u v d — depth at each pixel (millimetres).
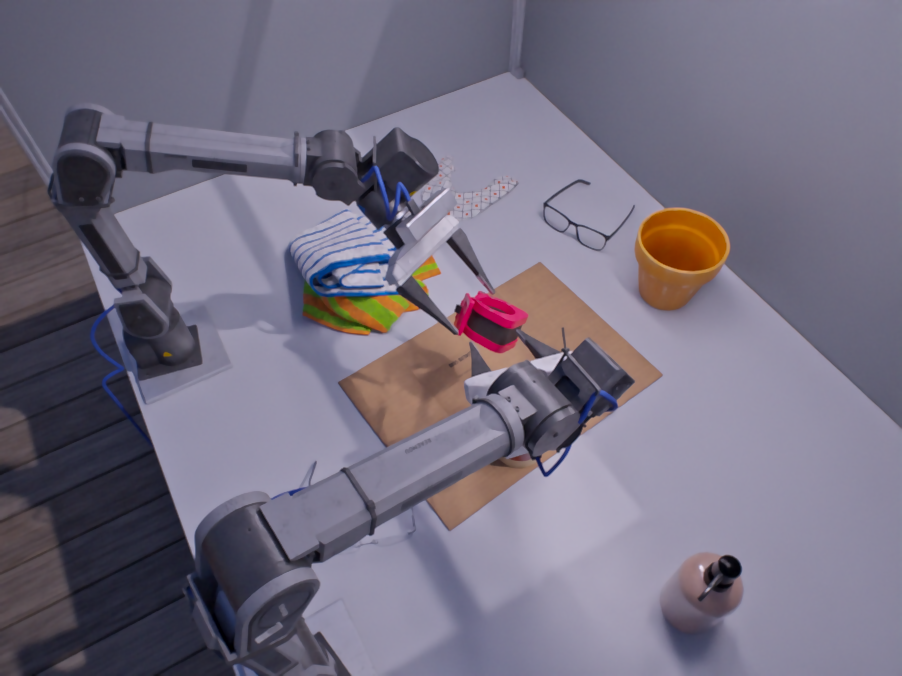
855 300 1001
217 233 1268
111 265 897
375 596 891
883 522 941
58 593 1725
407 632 865
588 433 1024
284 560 481
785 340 1118
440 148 1399
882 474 982
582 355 663
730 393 1061
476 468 586
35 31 1014
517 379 620
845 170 926
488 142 1409
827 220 985
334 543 508
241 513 497
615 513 952
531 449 617
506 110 1469
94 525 1827
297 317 1154
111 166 755
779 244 1084
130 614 1694
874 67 832
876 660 842
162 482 1895
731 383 1071
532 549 924
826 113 915
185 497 971
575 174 1351
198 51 1159
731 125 1068
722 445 1010
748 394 1060
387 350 1113
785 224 1056
